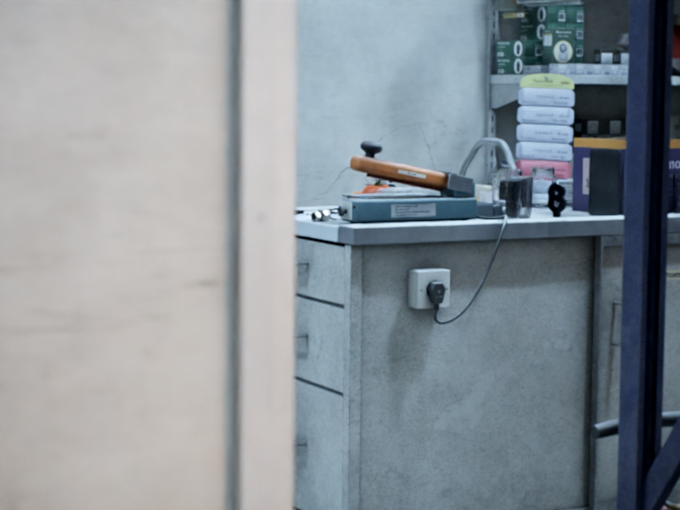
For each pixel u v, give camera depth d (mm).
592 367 4119
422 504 3943
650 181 2775
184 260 1413
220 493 1448
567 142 5431
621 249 4119
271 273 1435
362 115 5640
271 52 1416
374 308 3836
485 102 5856
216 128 1415
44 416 1369
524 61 5668
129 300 1394
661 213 2737
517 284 4009
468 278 3944
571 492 4137
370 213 3880
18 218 1344
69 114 1356
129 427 1404
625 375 2775
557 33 5603
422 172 3953
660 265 2745
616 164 4219
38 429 1368
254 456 1443
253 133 1415
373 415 3860
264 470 1449
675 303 4210
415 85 5723
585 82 5580
